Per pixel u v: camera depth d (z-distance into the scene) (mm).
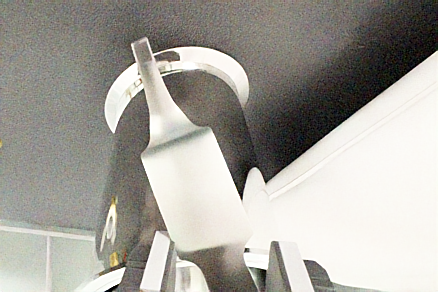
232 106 241
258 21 237
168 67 248
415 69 242
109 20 231
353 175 258
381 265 301
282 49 254
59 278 553
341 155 262
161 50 246
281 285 116
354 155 255
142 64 136
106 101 274
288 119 304
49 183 349
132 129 235
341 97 290
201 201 135
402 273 313
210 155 136
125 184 216
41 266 553
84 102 278
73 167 334
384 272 317
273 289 129
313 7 233
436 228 276
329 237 292
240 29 241
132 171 217
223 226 133
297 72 269
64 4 222
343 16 239
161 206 137
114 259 196
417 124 230
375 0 233
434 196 244
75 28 234
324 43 253
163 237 138
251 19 236
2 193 357
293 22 240
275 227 209
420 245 286
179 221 136
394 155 240
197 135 138
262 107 292
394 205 259
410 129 232
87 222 410
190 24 236
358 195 263
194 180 136
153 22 234
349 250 296
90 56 249
